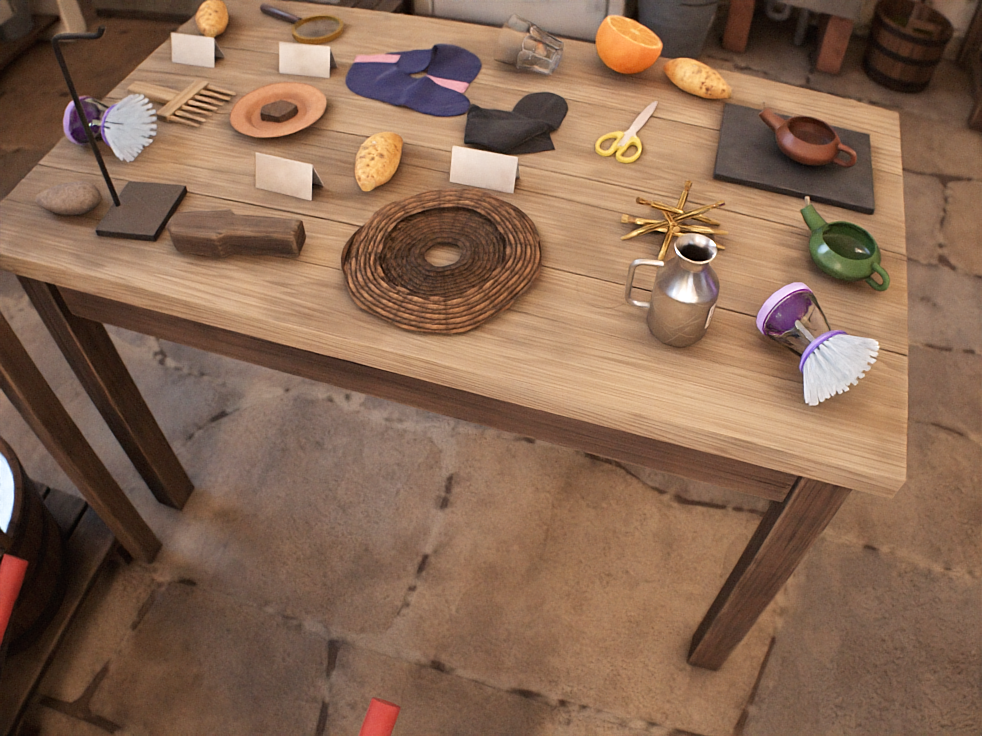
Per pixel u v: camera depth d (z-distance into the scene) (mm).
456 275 947
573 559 1569
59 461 1233
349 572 1544
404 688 1410
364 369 1017
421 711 1385
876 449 823
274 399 1783
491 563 1561
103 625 1454
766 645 1466
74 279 975
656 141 1123
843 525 1614
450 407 1026
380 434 1735
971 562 1560
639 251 989
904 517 1624
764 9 2686
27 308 1942
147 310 1065
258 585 1520
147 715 1357
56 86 2565
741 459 856
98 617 1463
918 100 2574
